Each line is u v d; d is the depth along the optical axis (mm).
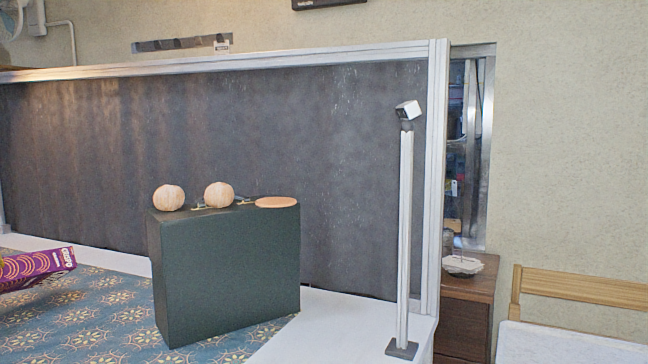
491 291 1151
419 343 928
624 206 1279
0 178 1839
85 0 2112
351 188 1150
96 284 1260
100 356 883
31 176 1740
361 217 1155
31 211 1771
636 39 1208
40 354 891
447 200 2070
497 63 1368
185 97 1349
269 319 1029
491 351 1511
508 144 1389
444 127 981
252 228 972
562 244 1365
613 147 1269
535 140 1354
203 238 911
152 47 1970
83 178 1591
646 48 1201
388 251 1126
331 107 1130
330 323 1019
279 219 1008
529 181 1379
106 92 1488
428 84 972
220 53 1814
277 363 856
